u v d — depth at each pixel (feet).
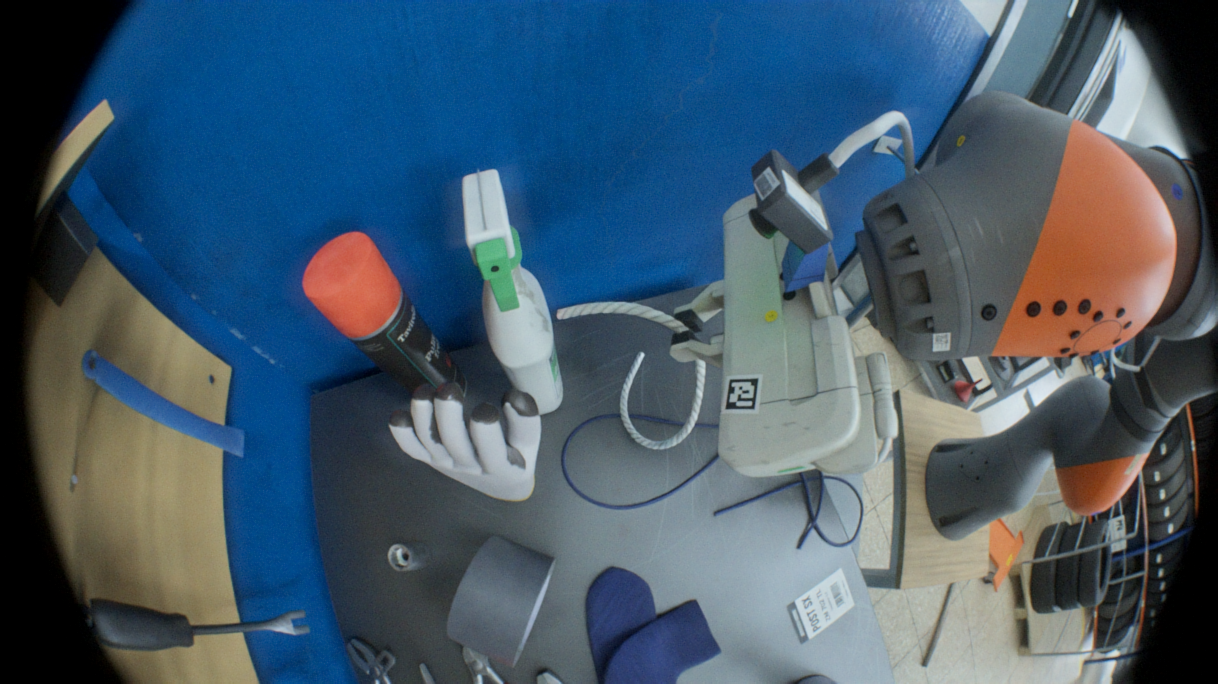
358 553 0.937
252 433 0.829
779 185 0.388
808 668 0.854
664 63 0.744
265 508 0.769
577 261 1.358
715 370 1.444
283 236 0.689
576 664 0.864
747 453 0.517
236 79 0.287
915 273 0.390
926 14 0.577
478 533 1.056
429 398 0.518
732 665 0.879
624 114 0.860
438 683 0.751
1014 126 0.231
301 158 0.556
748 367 0.591
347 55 0.426
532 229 1.128
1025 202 0.230
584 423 1.274
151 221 0.316
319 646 0.672
